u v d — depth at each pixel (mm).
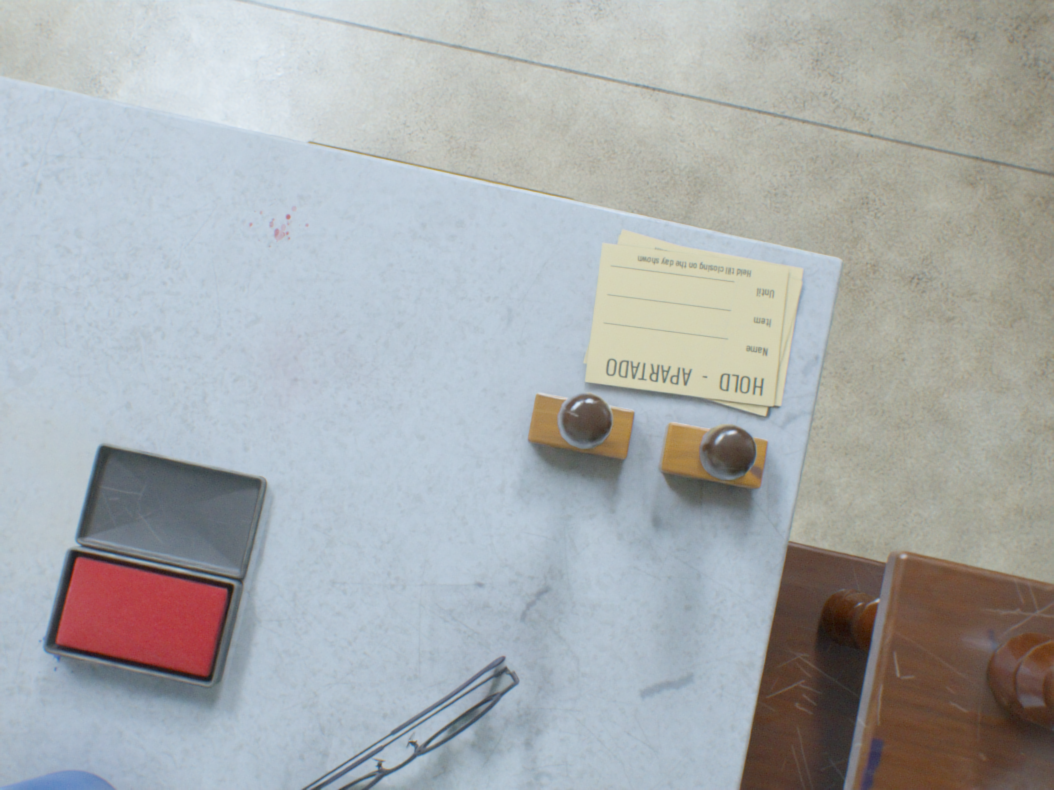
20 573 640
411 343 652
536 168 1583
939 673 517
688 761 630
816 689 791
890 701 516
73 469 645
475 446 647
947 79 1595
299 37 1601
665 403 649
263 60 1598
